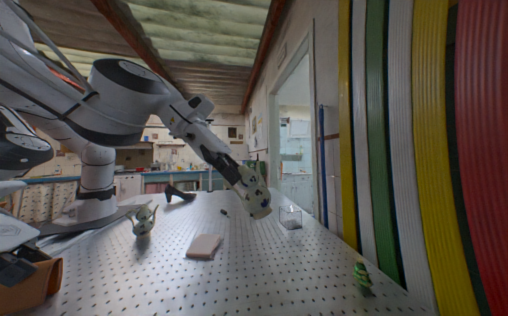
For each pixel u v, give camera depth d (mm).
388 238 495
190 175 3215
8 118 443
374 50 531
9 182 373
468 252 437
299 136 3157
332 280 376
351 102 644
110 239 596
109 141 288
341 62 666
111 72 239
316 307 314
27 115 636
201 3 1437
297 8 1116
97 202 745
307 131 3152
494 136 325
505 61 320
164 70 2313
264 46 1602
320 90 845
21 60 269
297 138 3146
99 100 251
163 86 305
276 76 1562
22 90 262
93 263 472
